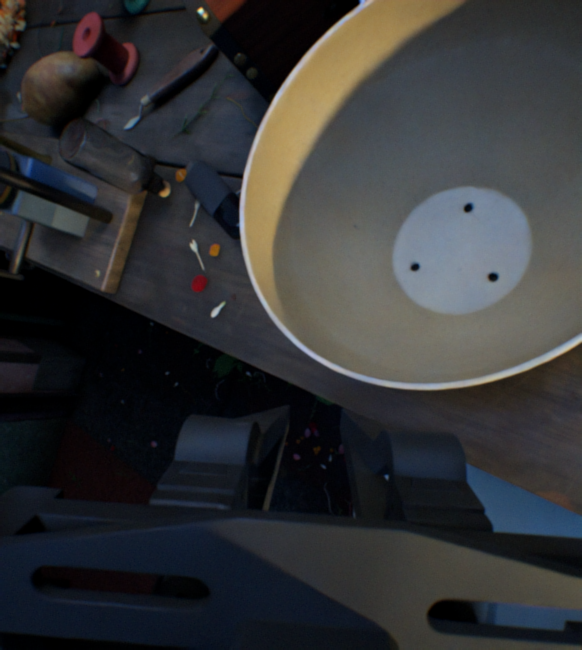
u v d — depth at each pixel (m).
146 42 0.464
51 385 1.533
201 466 0.107
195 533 0.069
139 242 0.434
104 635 0.075
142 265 0.428
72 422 1.619
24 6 0.611
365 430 0.142
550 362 0.241
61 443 1.640
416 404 0.277
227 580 0.071
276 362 0.335
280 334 0.336
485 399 0.256
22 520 0.085
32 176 0.403
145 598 0.075
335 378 0.308
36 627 0.075
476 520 0.092
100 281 0.430
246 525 0.069
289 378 0.327
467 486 0.104
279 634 0.069
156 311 0.410
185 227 0.402
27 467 1.564
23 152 0.479
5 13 0.593
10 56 0.626
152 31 0.460
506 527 0.848
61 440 1.642
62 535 0.072
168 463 1.343
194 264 0.391
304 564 0.070
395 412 0.283
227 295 0.367
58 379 1.548
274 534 0.069
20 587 0.073
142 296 0.423
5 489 1.521
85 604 0.073
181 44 0.434
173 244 0.408
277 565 0.070
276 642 0.068
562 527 0.802
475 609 0.628
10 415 1.449
